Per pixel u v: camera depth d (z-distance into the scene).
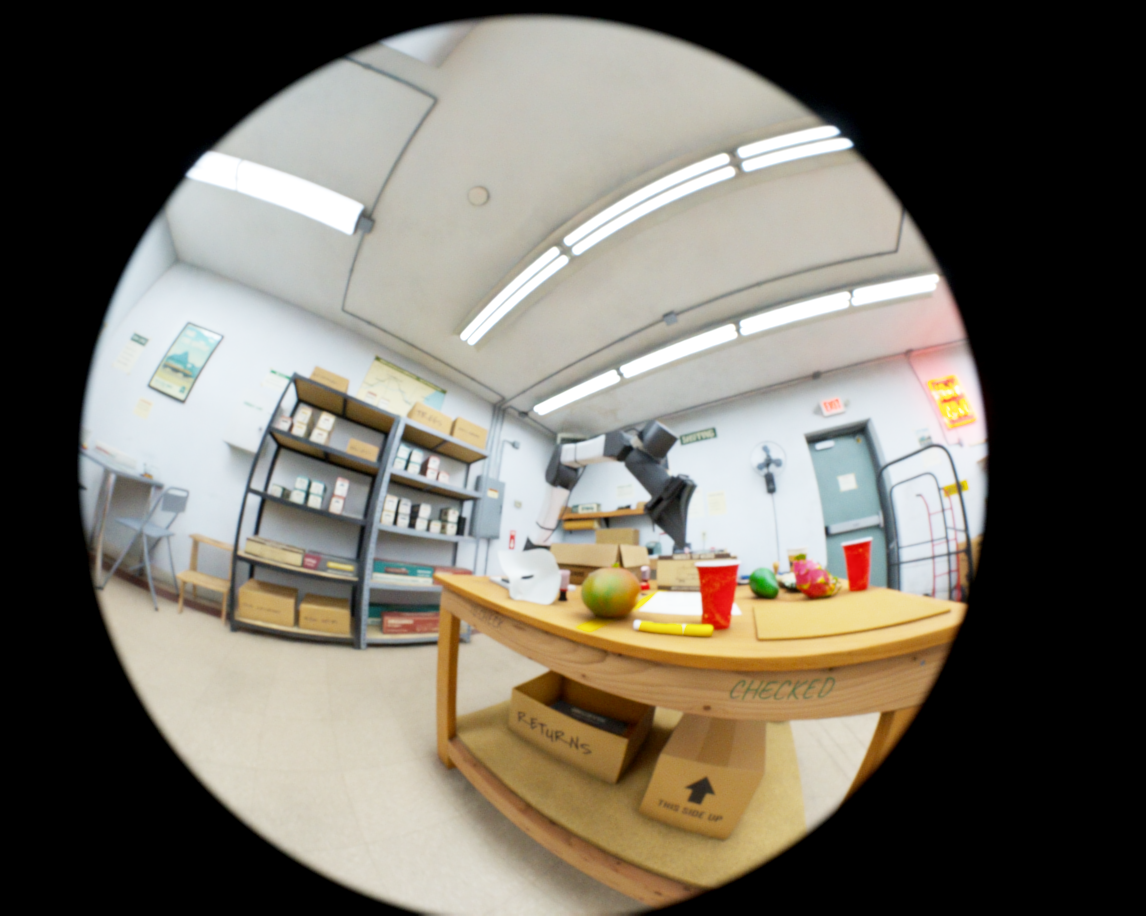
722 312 1.320
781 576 0.435
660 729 0.498
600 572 0.407
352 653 1.041
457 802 0.271
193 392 0.620
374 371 1.952
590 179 0.692
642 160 0.511
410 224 0.944
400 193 0.716
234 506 0.921
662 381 2.278
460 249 1.180
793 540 1.456
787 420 1.722
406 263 1.231
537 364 2.301
